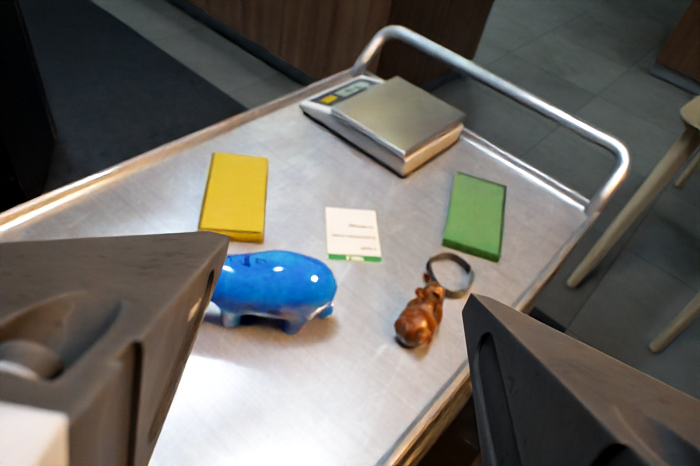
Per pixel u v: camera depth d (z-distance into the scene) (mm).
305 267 555
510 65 3187
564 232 823
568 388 63
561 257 759
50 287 53
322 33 2315
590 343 1772
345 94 944
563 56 3413
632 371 77
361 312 650
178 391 542
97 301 55
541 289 998
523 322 89
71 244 68
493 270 739
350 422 549
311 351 600
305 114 935
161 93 2383
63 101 2225
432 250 747
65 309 52
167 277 65
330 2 2202
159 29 2792
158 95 2368
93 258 65
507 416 77
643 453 51
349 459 522
